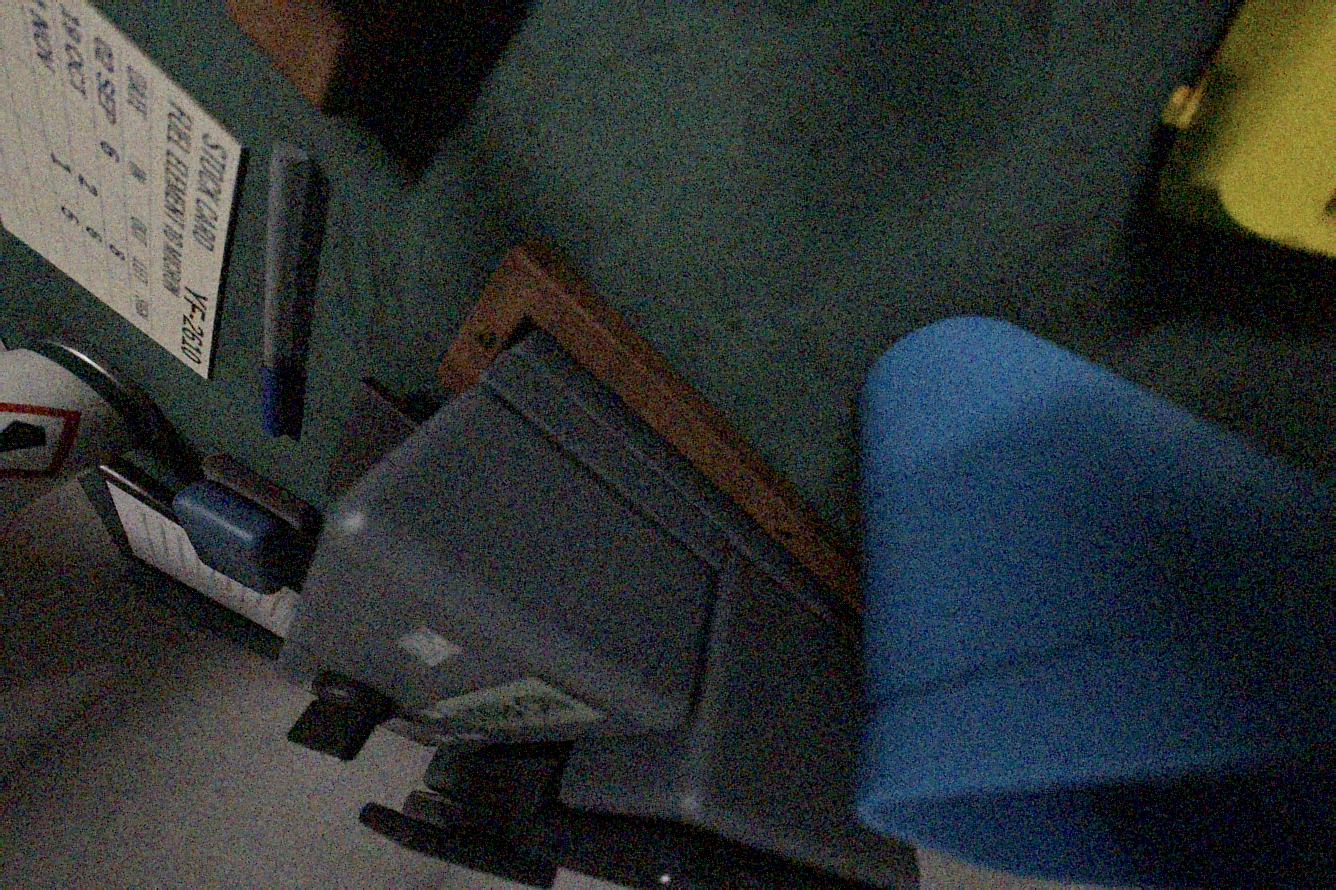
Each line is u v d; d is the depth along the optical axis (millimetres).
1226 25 57
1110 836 56
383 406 124
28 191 122
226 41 86
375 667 102
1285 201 53
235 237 121
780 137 82
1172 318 86
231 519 198
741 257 100
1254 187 54
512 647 70
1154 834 53
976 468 55
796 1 68
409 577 63
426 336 133
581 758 106
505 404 92
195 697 400
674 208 95
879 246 92
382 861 438
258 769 407
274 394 155
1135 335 90
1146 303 85
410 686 107
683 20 73
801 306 104
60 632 354
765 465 133
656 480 116
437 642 76
